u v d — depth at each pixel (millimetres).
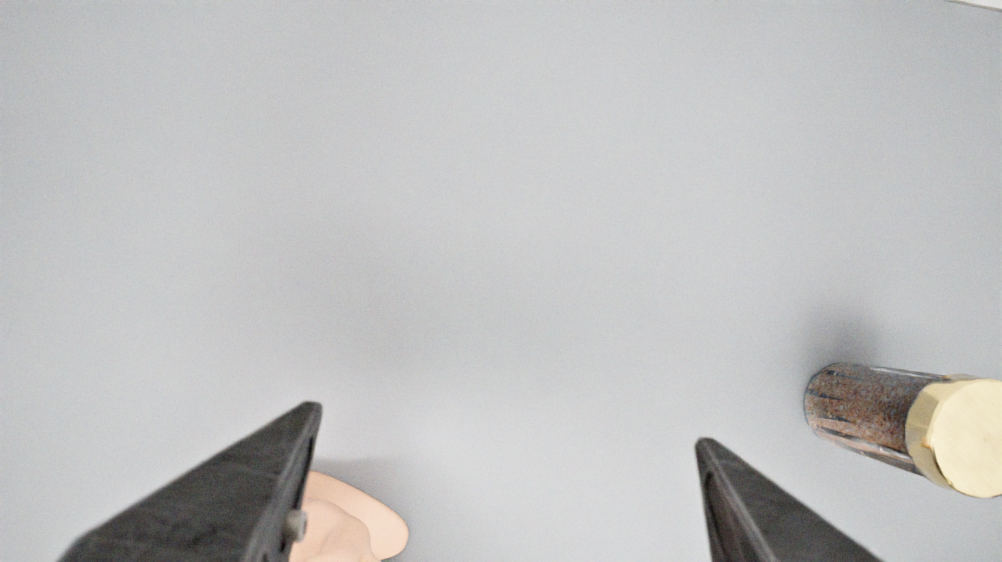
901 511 415
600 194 403
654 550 400
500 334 395
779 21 416
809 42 417
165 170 380
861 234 417
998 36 429
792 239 413
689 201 407
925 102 423
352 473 385
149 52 381
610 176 403
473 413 392
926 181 422
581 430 398
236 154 384
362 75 391
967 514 419
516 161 398
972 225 424
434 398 391
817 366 412
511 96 399
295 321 384
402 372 389
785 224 413
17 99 374
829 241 415
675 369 404
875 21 421
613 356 401
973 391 303
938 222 422
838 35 419
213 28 384
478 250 395
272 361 383
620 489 399
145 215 378
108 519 111
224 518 115
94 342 374
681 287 406
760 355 409
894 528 414
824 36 418
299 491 140
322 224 387
